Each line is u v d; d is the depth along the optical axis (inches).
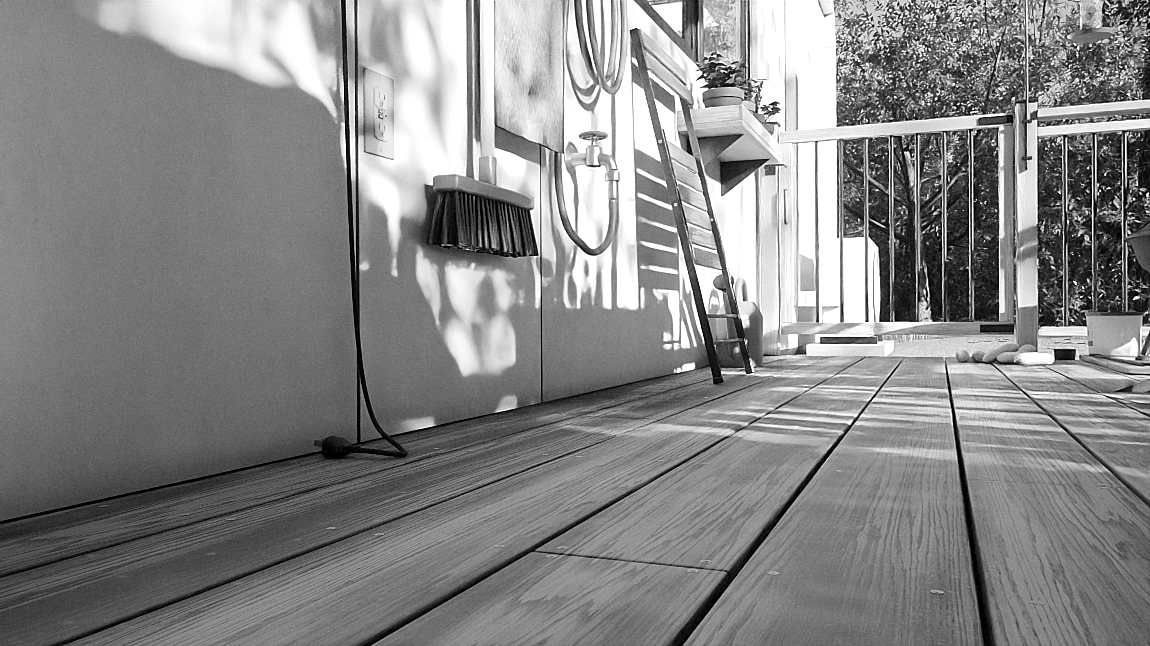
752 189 148.49
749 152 119.26
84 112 32.16
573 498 32.31
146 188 34.67
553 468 38.78
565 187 73.76
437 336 54.77
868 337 189.69
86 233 32.21
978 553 25.24
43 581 22.45
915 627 18.73
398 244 50.86
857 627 18.75
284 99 42.03
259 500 32.35
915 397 71.54
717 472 37.52
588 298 78.49
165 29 35.56
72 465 31.64
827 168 243.76
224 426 38.39
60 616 19.78
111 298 33.17
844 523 28.18
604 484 34.98
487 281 60.89
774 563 23.66
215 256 37.96
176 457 35.96
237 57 39.22
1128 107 129.55
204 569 23.44
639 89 92.27
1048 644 17.69
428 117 53.93
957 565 23.36
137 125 34.29
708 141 108.81
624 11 80.53
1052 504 30.76
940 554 24.45
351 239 45.25
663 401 69.52
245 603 20.57
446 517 29.35
